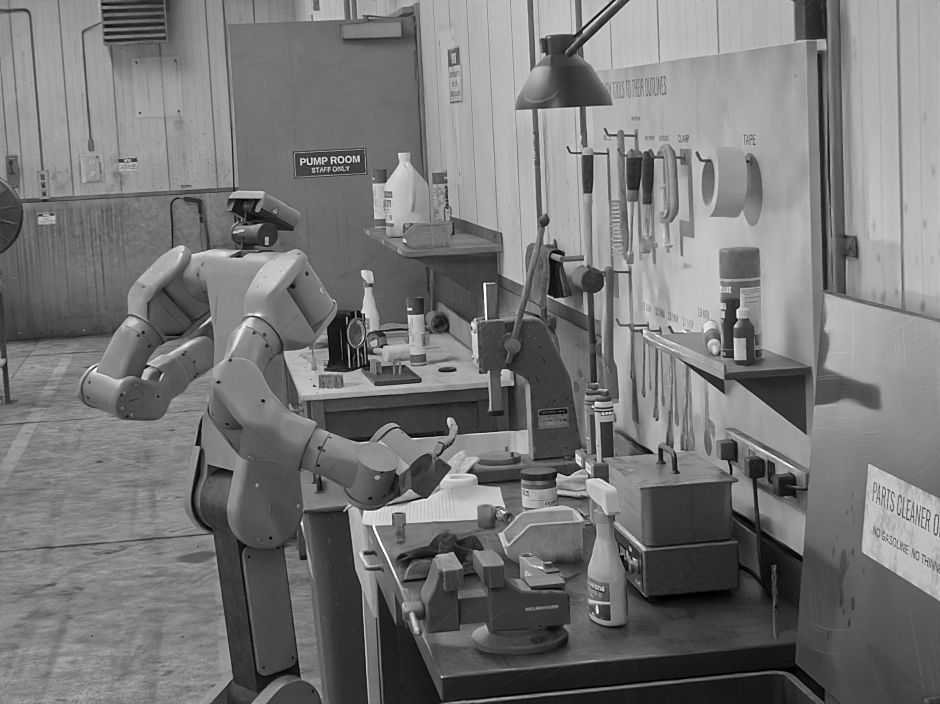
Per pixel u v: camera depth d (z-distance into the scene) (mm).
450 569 2685
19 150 15142
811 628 2566
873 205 2490
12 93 15078
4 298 15270
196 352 3737
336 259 7260
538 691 2635
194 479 3555
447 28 6416
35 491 8696
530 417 4011
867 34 2468
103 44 15146
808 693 2513
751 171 2917
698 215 3243
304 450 3082
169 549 7348
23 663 5852
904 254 2392
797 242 2716
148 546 7420
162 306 3617
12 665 5836
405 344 6044
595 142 4033
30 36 15045
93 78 15166
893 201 2417
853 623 2408
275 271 3272
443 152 6740
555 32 4548
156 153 15323
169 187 15374
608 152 3911
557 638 2723
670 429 3375
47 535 7720
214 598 6545
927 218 2308
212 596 6574
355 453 3090
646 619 2846
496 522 3578
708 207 2908
